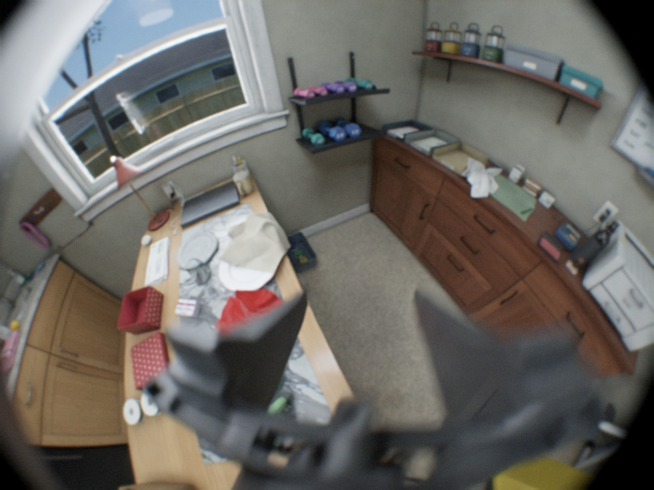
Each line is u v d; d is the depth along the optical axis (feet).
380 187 4.651
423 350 3.172
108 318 3.410
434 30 1.923
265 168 3.638
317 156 3.894
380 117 3.698
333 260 4.887
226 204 2.778
